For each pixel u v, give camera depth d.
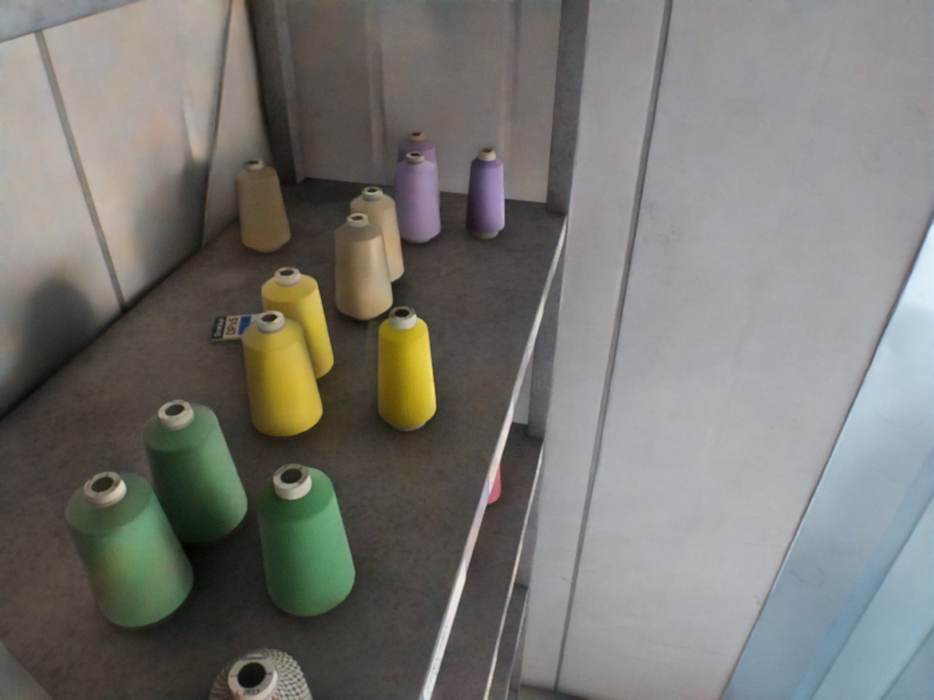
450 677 0.875
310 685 0.426
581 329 1.185
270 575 0.442
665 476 1.327
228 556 0.504
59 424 0.616
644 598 1.546
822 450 1.206
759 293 1.069
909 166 0.913
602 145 0.999
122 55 0.718
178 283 0.817
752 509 1.322
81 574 0.488
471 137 1.039
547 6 0.911
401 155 0.915
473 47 0.964
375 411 0.636
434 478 0.569
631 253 1.084
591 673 1.765
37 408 0.633
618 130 0.981
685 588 1.495
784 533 1.337
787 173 0.958
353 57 1.012
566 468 1.377
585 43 0.847
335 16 0.984
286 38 0.956
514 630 1.401
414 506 0.545
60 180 0.664
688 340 1.147
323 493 0.423
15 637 0.447
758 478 1.276
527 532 1.384
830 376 1.121
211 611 0.467
